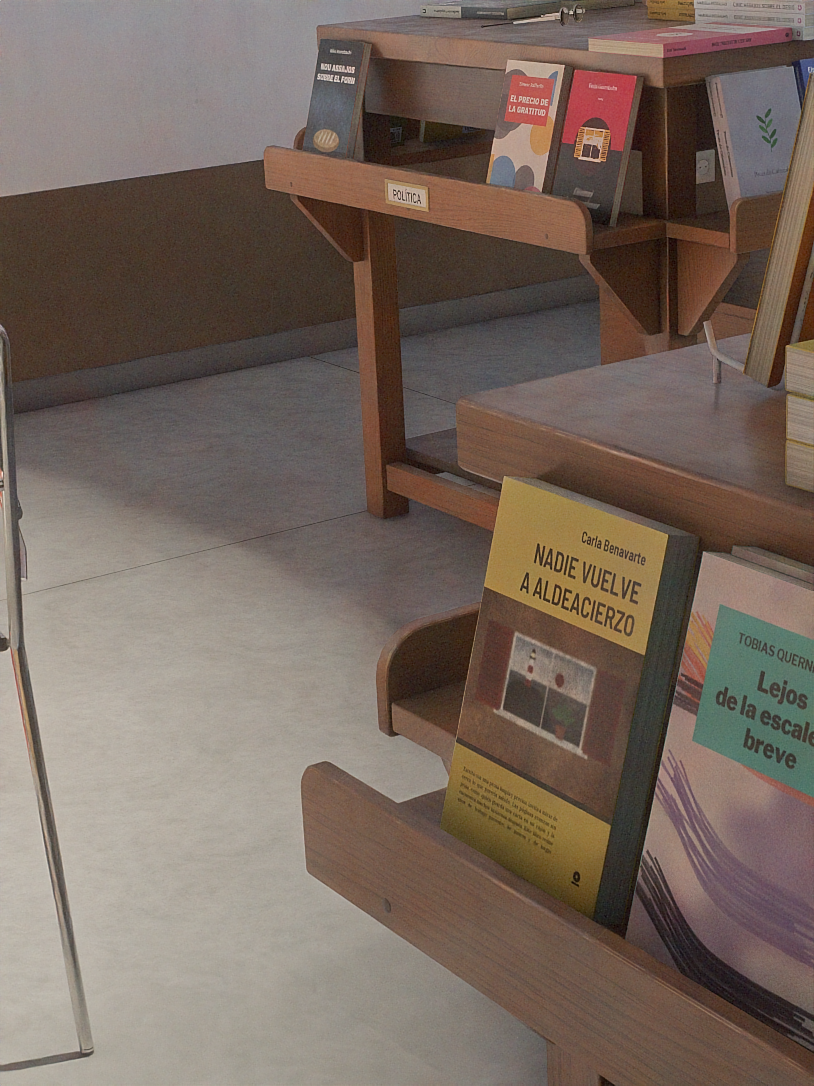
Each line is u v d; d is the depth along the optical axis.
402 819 1.159
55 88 4.676
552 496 1.160
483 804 1.198
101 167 4.781
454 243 5.348
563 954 1.048
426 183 3.294
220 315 5.025
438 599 3.513
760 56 3.074
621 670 1.109
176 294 4.948
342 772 1.220
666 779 1.062
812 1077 0.908
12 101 4.628
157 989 2.366
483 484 3.738
